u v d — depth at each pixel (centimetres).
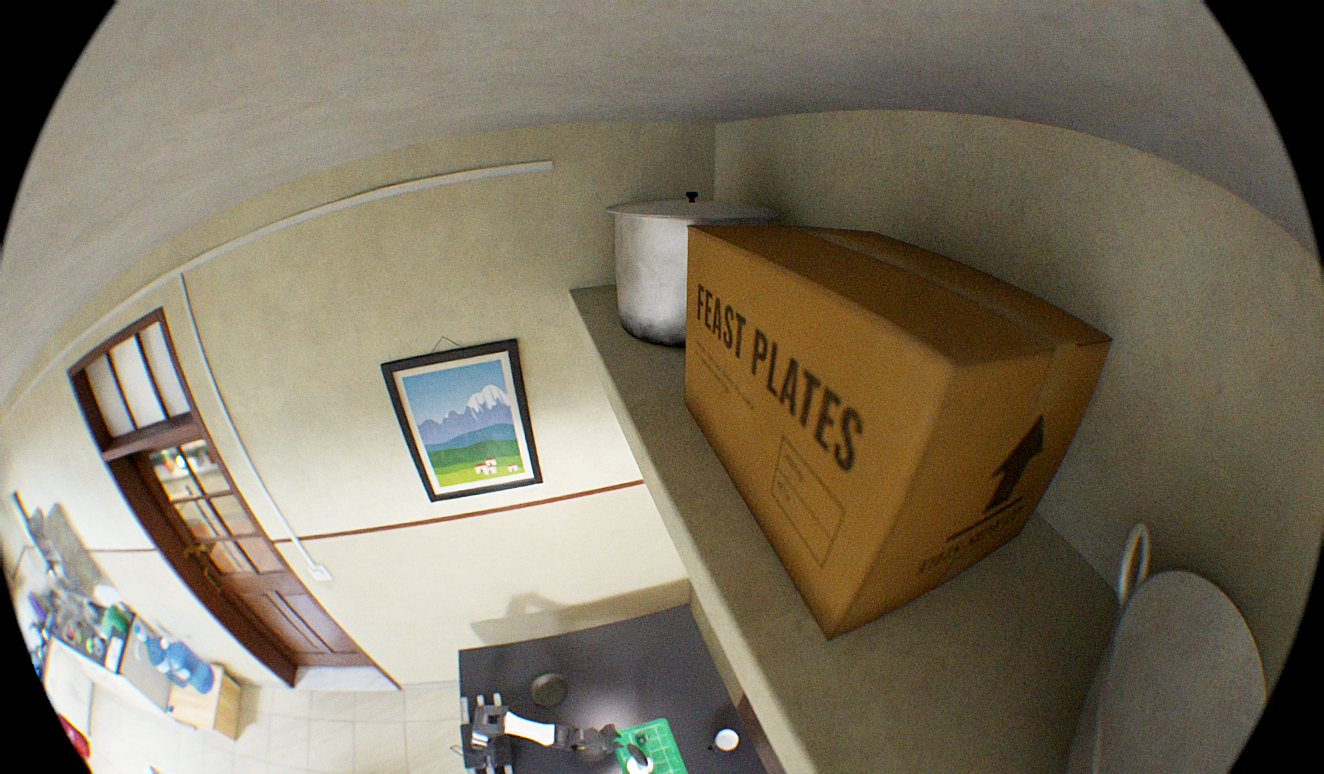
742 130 95.3
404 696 196.2
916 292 28.3
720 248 43.5
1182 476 19.3
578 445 149.3
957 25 15.7
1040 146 30.4
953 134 42.6
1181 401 19.5
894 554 26.1
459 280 108.3
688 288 55.7
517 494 151.5
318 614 172.9
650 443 57.4
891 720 24.4
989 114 34.9
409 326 109.2
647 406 65.5
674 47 34.1
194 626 122.5
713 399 53.0
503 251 108.7
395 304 104.6
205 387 86.8
